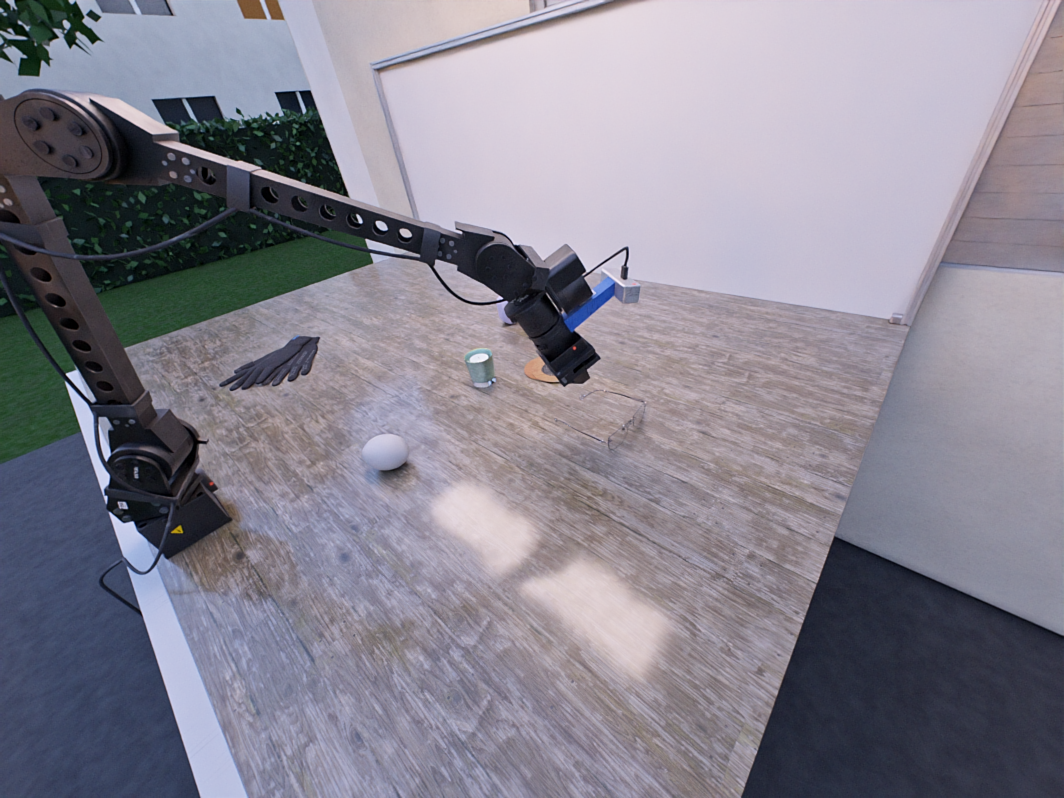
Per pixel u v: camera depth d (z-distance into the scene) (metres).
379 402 0.907
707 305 1.122
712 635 0.451
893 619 1.178
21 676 1.327
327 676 0.461
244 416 0.921
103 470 0.822
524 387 0.892
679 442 0.701
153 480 0.561
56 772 1.107
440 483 0.685
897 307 0.934
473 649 0.467
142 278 5.410
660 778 0.363
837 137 0.854
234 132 5.624
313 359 1.118
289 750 0.410
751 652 0.434
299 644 0.494
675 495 0.611
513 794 0.365
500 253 0.501
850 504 1.292
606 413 0.788
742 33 0.868
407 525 0.621
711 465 0.651
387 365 1.044
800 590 0.480
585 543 0.562
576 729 0.398
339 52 1.765
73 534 1.807
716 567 0.514
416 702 0.431
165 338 1.365
